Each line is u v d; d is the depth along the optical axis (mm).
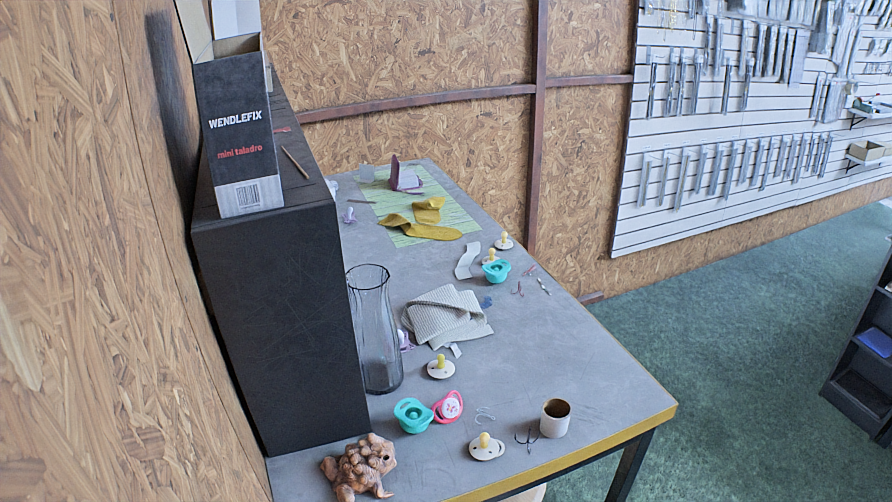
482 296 1035
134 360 252
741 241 2872
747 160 2432
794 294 2536
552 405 748
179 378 349
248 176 508
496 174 1964
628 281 2583
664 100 2056
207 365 477
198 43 483
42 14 181
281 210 534
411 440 733
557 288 1054
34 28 173
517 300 1022
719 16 1807
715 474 1623
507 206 2057
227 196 510
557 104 1914
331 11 1443
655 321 2416
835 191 3106
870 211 3474
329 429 708
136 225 318
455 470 686
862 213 3441
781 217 2967
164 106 486
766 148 2502
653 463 1703
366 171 1527
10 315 129
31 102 164
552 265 2311
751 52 2138
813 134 2633
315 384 658
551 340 918
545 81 1801
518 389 818
